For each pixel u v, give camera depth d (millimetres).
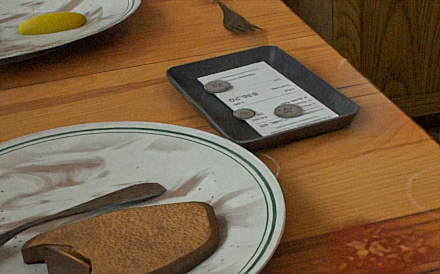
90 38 935
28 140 692
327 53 859
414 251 571
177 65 818
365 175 658
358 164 672
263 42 894
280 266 567
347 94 778
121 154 676
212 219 580
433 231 590
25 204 639
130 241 565
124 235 571
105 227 581
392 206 619
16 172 662
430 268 555
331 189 644
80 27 943
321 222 608
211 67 828
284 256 577
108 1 973
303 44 883
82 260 551
